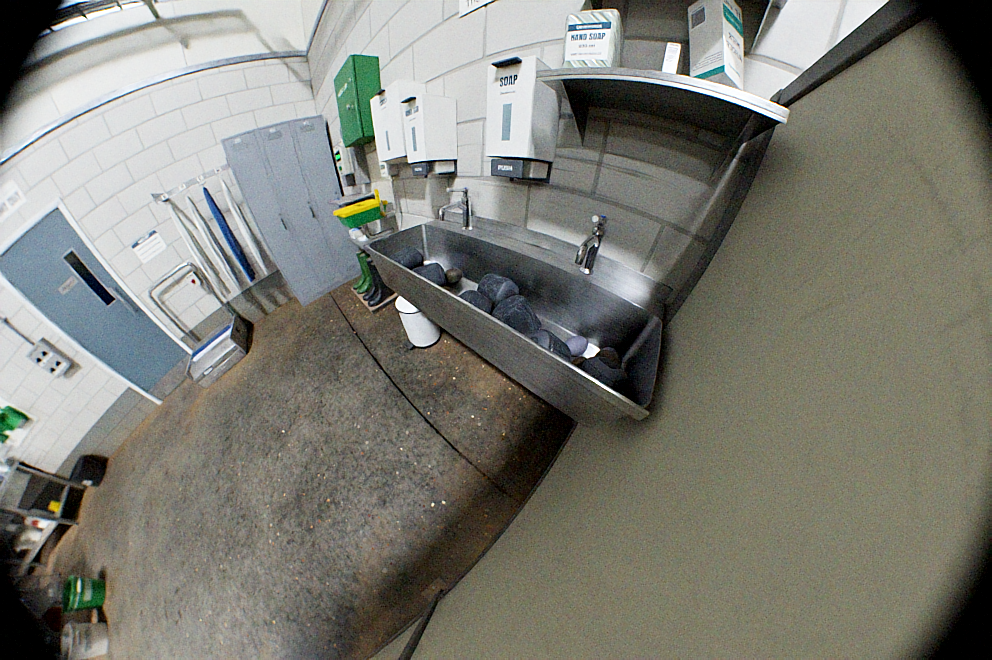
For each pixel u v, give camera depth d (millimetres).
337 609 308
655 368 307
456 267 819
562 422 1058
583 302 538
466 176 641
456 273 746
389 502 724
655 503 145
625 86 157
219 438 660
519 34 209
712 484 94
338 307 1698
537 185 514
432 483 815
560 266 542
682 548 76
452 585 440
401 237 767
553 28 171
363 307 1698
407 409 1076
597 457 408
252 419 838
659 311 427
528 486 825
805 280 63
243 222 901
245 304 1341
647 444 246
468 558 586
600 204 438
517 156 366
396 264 527
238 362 1132
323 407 1013
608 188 397
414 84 405
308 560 427
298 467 733
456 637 154
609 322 512
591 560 154
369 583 438
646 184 332
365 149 887
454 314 484
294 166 961
